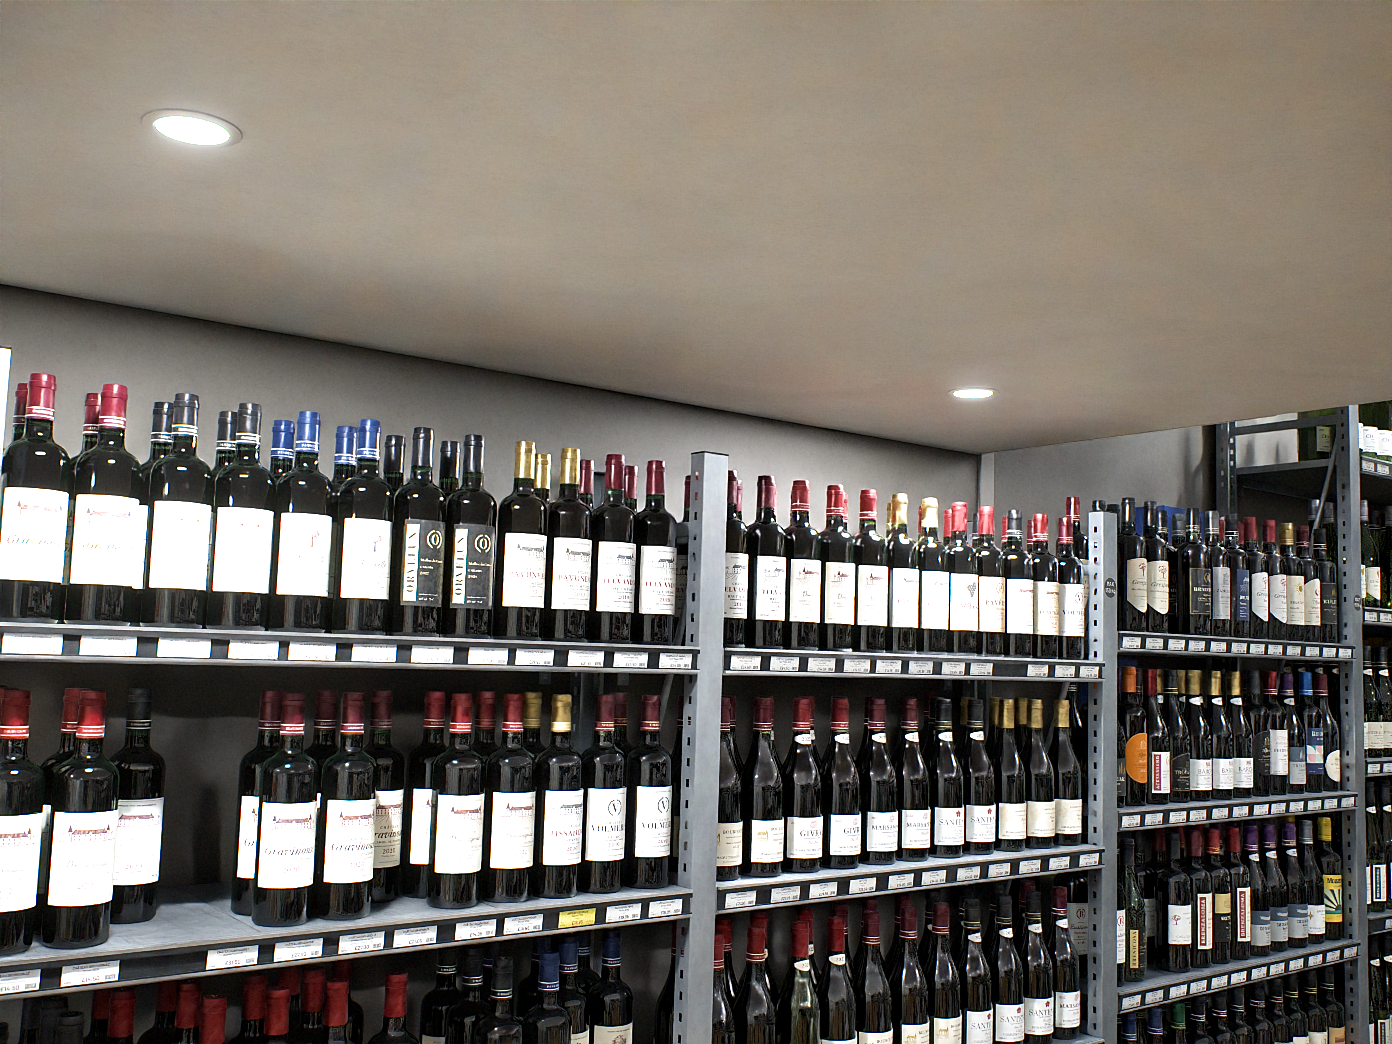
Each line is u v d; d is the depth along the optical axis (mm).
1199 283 1698
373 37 1082
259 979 1782
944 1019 2442
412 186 1430
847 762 2337
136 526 1637
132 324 1991
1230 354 2075
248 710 2064
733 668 2146
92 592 1588
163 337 2017
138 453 1985
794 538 2297
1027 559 2654
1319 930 3266
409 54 1111
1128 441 3533
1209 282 1692
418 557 1848
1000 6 998
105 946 1568
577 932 2202
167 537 1642
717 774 2115
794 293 1804
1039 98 1158
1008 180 1357
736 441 2700
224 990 2017
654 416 2577
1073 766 2718
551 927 1913
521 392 2397
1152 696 2938
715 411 2671
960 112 1193
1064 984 2667
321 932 1699
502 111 1223
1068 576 2750
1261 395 2376
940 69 1107
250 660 1663
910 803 2427
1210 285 1706
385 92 1189
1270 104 1156
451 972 2046
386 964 2178
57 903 1549
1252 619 3185
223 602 1689
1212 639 2993
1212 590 3091
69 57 1137
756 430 2735
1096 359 2137
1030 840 2642
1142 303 1800
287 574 1742
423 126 1264
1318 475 3717
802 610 2283
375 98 1202
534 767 1950
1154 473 3598
